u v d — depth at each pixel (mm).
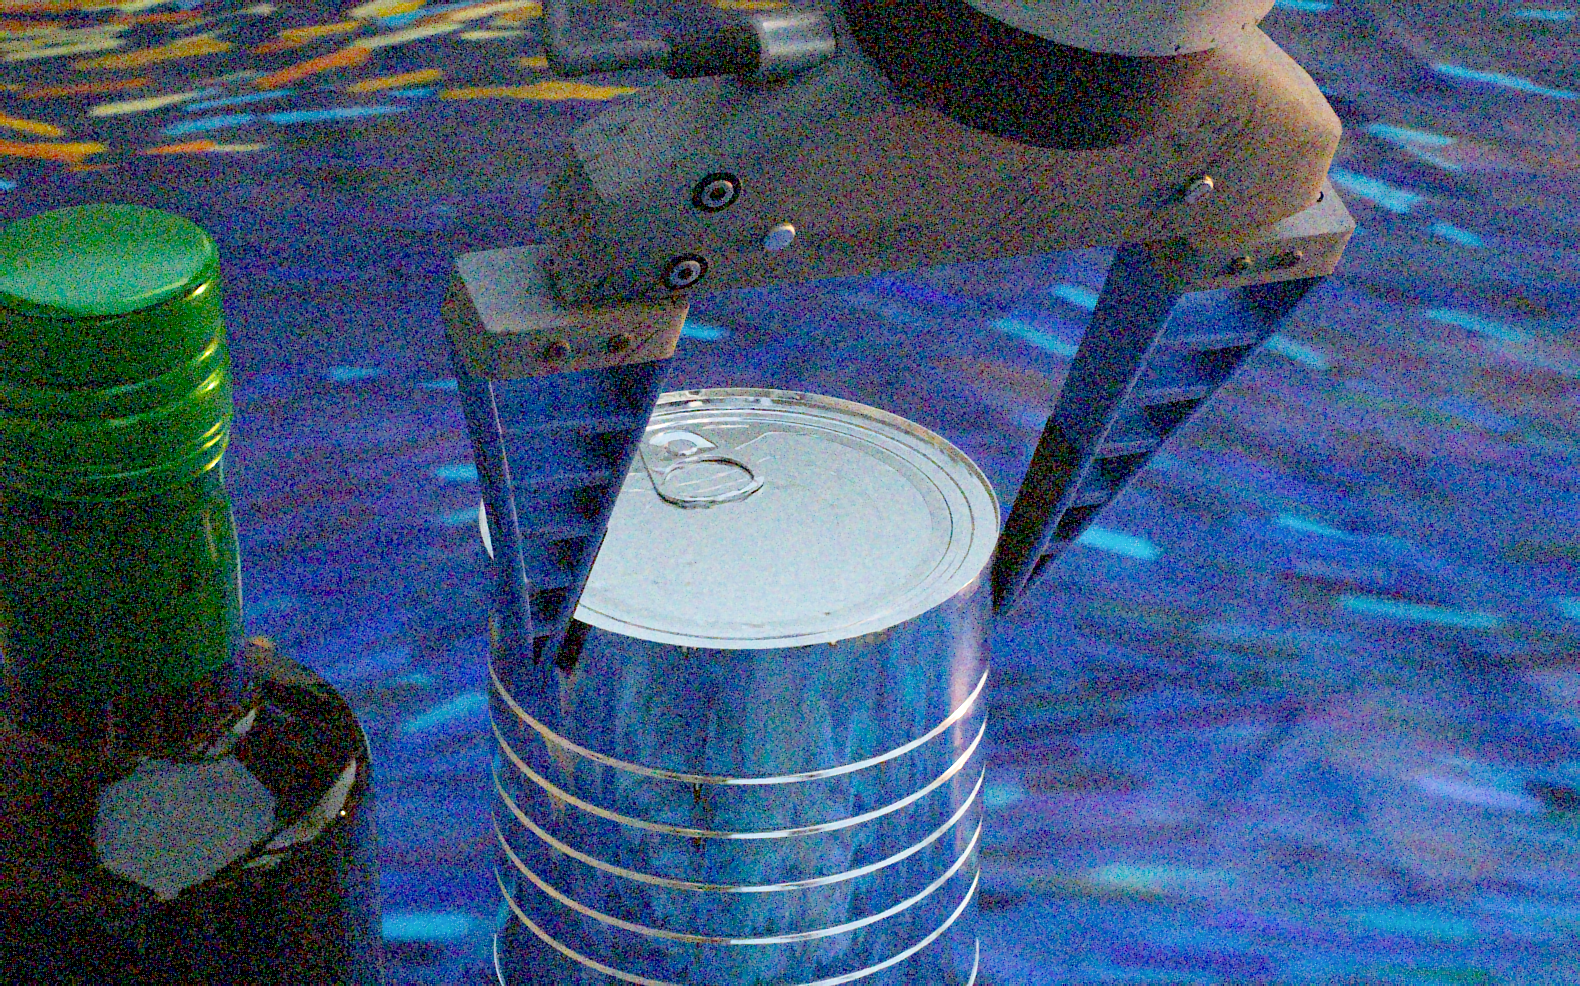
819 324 1065
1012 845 846
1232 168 669
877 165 628
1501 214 1135
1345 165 1163
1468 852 844
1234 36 601
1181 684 904
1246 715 893
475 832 848
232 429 1009
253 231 1114
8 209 1126
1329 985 801
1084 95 605
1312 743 882
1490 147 1177
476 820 852
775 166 619
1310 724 889
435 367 1040
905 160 630
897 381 1036
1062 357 1050
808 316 1069
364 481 985
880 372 1041
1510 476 994
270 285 1083
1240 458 1001
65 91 1203
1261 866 839
